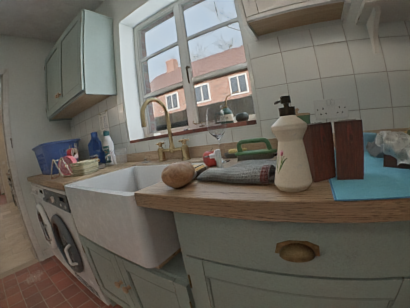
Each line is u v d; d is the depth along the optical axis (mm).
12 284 1052
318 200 269
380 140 338
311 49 696
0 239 1881
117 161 1499
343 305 293
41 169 1545
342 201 248
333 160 347
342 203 247
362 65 598
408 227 213
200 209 387
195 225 449
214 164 711
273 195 330
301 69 739
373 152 436
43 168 1438
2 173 4025
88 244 870
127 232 547
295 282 339
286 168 323
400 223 222
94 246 826
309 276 326
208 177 487
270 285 371
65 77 1302
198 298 501
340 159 324
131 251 564
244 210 336
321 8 542
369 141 519
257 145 900
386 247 237
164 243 585
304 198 289
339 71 657
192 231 458
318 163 346
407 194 196
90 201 646
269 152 684
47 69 1556
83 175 997
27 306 861
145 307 719
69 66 1244
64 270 1382
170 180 449
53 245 1317
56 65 1401
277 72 797
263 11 623
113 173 1050
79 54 1121
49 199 1128
